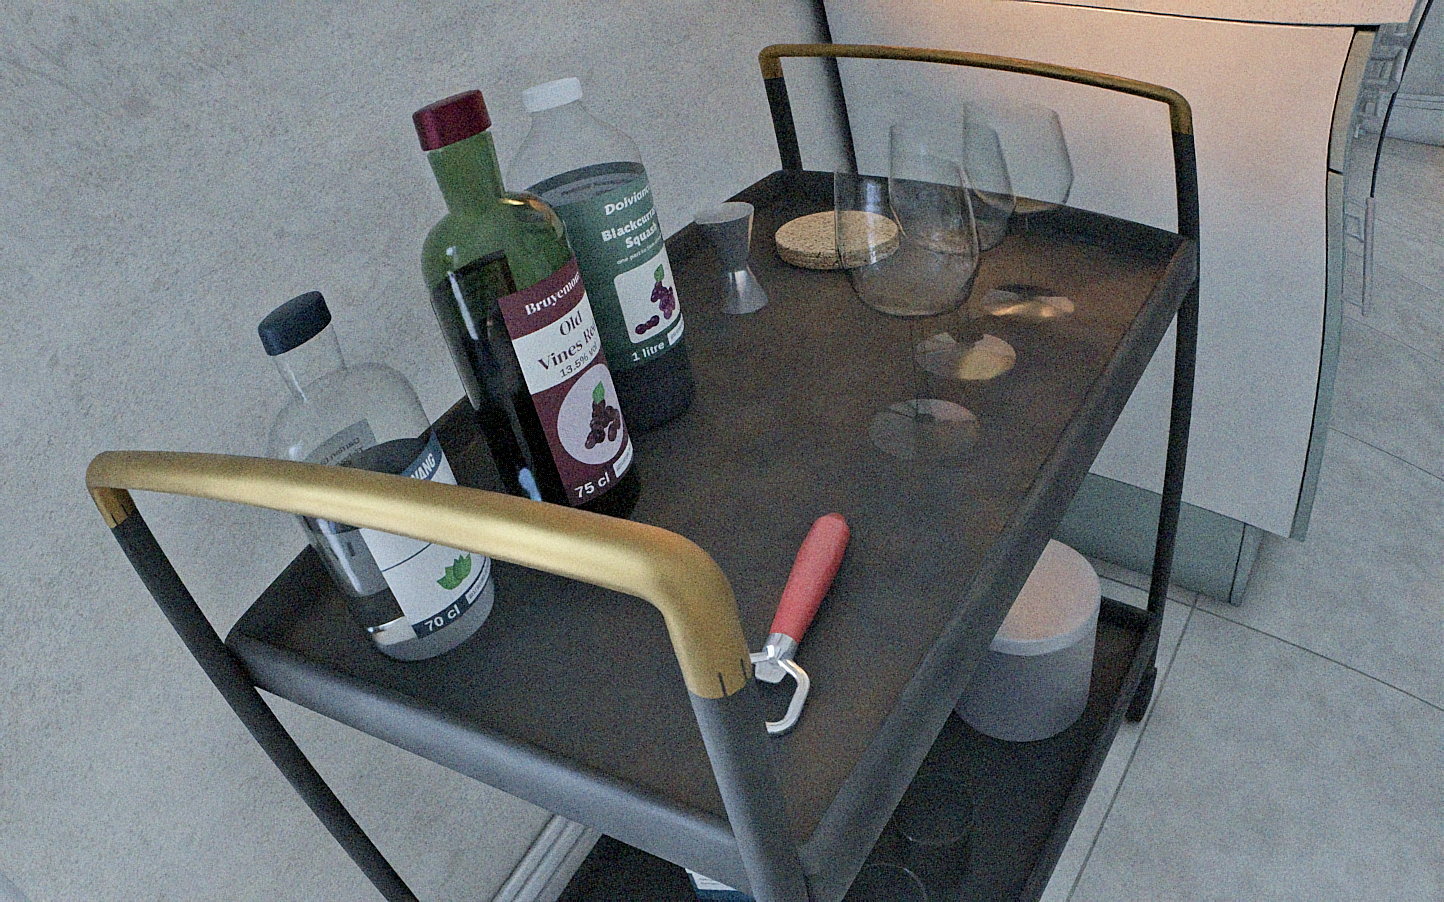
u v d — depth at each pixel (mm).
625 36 610
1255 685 1248
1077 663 982
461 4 461
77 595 500
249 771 700
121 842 610
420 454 460
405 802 870
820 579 519
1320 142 638
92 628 523
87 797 569
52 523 454
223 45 362
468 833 964
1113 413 584
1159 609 1085
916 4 709
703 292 732
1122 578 1364
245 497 337
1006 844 1007
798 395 635
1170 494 944
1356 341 1670
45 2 304
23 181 321
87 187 344
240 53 370
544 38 544
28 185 323
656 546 268
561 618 556
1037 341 642
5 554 426
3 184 315
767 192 801
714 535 573
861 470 586
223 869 709
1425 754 1165
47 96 315
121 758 587
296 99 414
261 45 377
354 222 540
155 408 487
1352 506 1400
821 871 422
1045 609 950
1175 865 1141
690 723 506
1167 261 702
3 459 387
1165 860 1145
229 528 595
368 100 461
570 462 532
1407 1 519
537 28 530
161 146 363
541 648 547
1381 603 1294
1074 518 1346
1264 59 595
